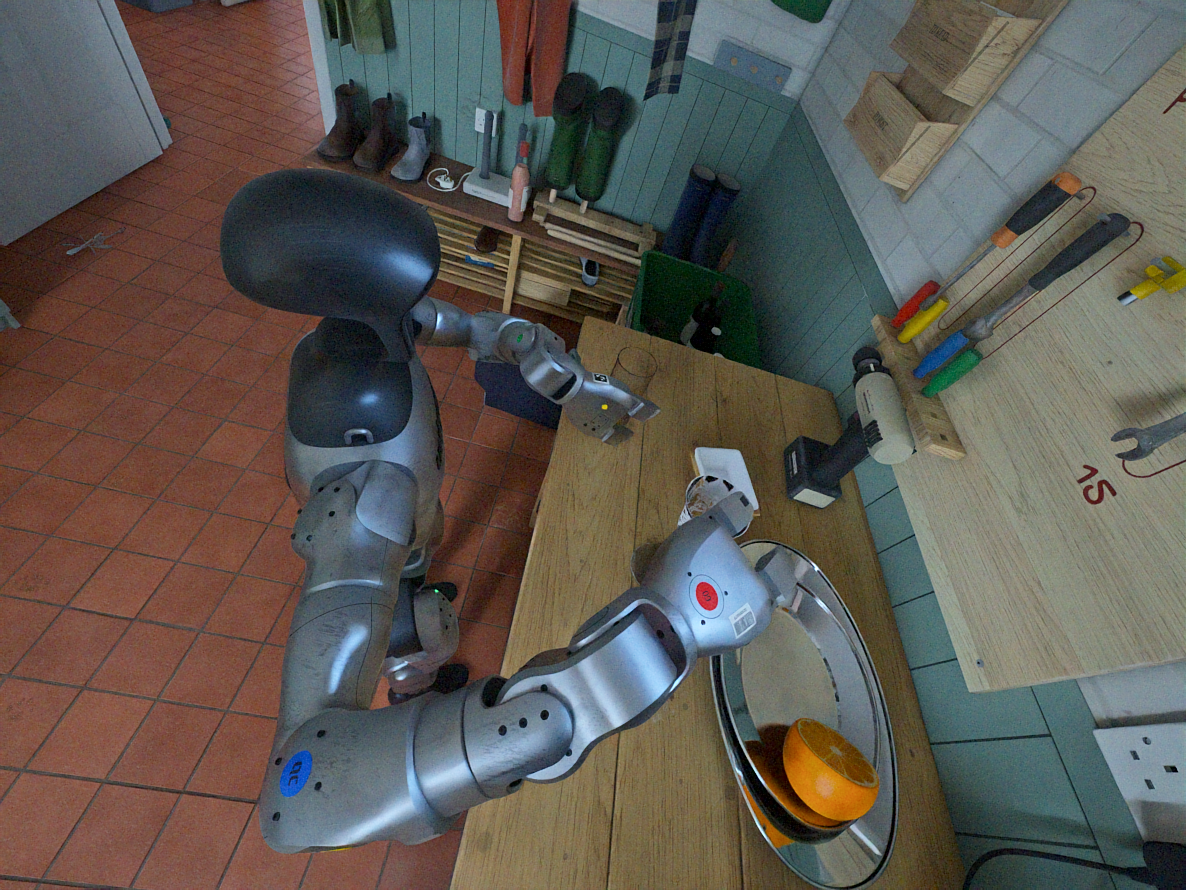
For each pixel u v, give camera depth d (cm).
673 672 25.0
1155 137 55.5
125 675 110.4
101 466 135.4
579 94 163.3
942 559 67.6
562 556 64.2
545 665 25.2
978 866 51.7
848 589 74.5
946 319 78.6
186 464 142.5
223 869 97.1
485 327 66.8
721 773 54.0
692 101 180.8
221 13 324.6
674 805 50.8
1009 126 78.3
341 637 31.0
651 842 48.4
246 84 279.4
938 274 84.9
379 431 41.9
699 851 49.1
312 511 37.8
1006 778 53.9
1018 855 50.9
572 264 220.3
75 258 174.3
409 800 23.1
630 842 47.9
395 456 42.0
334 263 29.6
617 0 160.8
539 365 54.1
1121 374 52.5
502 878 43.7
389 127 185.3
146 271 179.8
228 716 111.3
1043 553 55.3
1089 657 48.6
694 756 54.2
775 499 81.5
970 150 85.4
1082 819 46.7
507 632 139.8
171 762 104.1
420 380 49.6
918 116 92.3
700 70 173.0
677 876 47.3
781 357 134.6
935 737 63.0
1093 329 56.5
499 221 188.8
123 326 163.5
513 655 55.1
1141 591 46.1
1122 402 51.7
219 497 139.4
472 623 138.5
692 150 194.1
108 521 127.8
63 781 98.1
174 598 121.8
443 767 23.7
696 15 161.4
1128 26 63.5
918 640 69.2
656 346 97.5
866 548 80.8
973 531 64.3
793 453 84.7
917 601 71.1
